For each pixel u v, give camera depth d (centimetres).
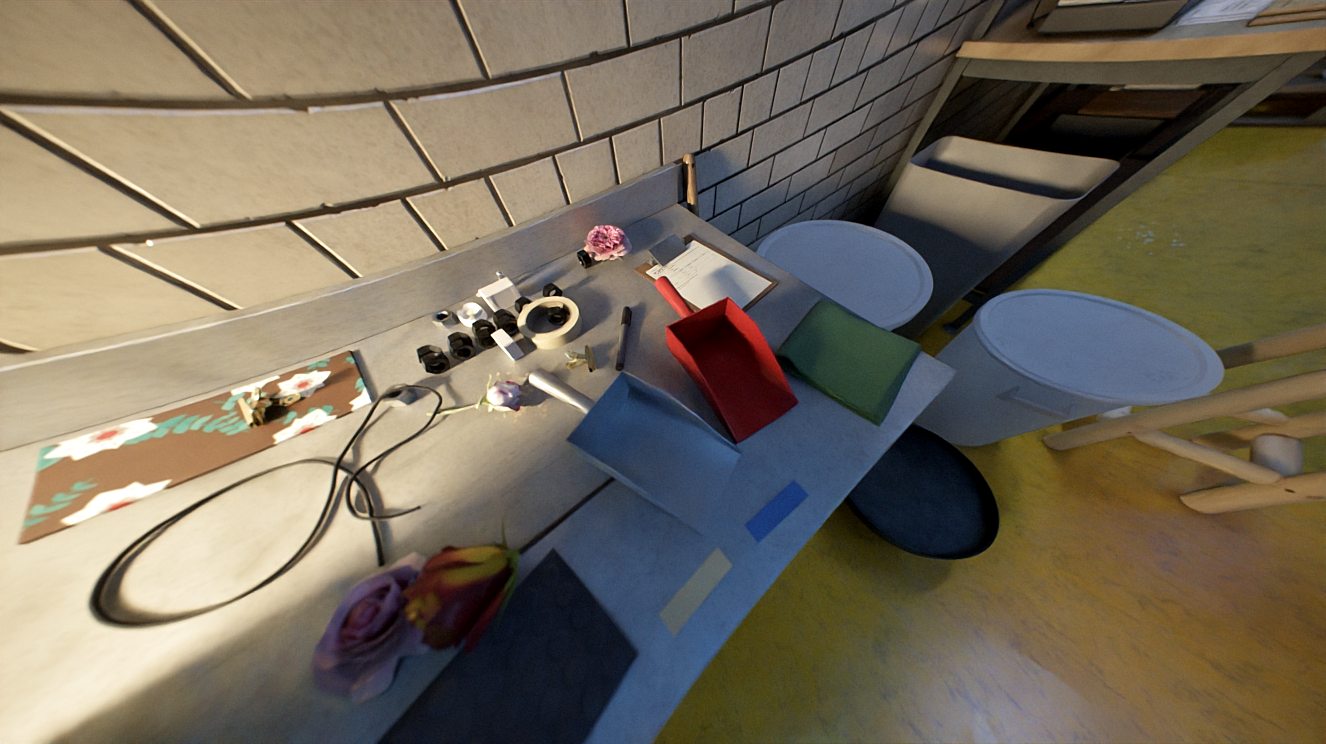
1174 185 223.6
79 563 37.5
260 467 41.8
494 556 30.3
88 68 34.4
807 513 37.0
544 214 59.3
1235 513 122.9
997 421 114.9
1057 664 100.2
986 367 106.9
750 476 39.5
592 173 61.6
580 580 33.7
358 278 49.1
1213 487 127.0
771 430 42.9
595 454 40.4
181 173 38.6
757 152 87.4
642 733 28.0
